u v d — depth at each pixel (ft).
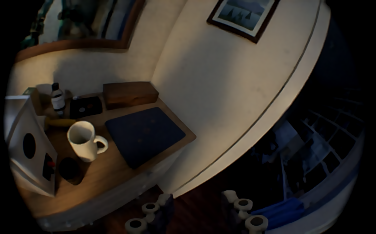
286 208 1.911
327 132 2.821
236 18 0.941
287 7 0.455
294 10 0.410
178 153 1.927
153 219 0.171
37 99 0.458
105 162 0.844
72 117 0.882
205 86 1.517
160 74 2.008
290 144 5.371
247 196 4.507
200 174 1.899
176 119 1.870
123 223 1.949
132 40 1.295
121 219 2.019
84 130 0.754
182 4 1.253
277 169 5.928
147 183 2.031
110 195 0.964
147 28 1.298
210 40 1.277
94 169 0.732
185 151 2.059
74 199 0.424
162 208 0.228
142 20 1.136
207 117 1.614
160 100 2.083
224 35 1.142
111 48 1.149
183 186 2.324
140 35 1.319
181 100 1.839
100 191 0.629
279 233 1.107
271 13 0.627
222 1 0.924
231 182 4.923
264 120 1.087
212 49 1.303
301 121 6.943
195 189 3.956
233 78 1.251
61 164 0.450
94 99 1.266
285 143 5.807
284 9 0.502
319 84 4.467
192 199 3.563
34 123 0.242
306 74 0.636
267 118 1.060
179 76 1.750
